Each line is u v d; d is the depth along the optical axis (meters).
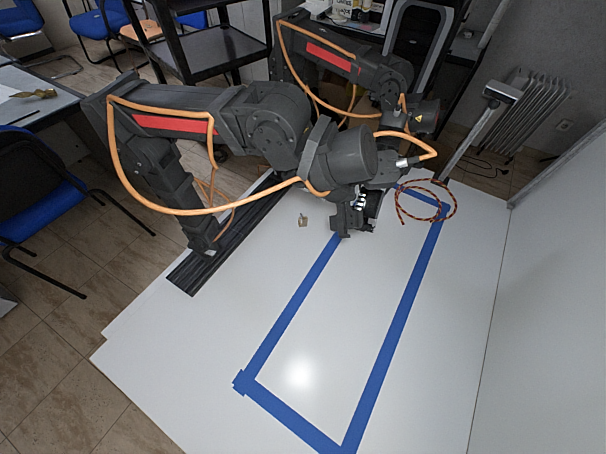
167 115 0.281
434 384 0.561
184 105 0.267
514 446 0.411
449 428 0.518
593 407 0.334
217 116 0.249
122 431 1.045
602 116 1.730
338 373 0.567
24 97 1.057
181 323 0.616
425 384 0.561
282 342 0.600
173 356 0.576
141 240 1.556
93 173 1.860
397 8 1.096
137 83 0.299
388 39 1.197
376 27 1.696
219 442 0.494
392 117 0.425
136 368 0.560
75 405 1.088
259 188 0.837
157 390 0.539
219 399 0.533
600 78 1.606
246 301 0.652
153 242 1.550
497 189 1.902
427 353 0.596
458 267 0.727
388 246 0.759
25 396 1.100
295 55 0.504
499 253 0.758
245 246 0.743
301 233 0.775
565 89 1.613
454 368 0.580
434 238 0.780
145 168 0.360
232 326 0.616
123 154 0.346
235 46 1.619
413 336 0.617
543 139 1.999
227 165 1.953
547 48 1.627
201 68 1.443
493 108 0.662
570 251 0.512
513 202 0.854
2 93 1.110
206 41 1.647
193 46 1.600
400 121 0.423
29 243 1.519
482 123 0.703
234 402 0.531
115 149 0.262
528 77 1.710
